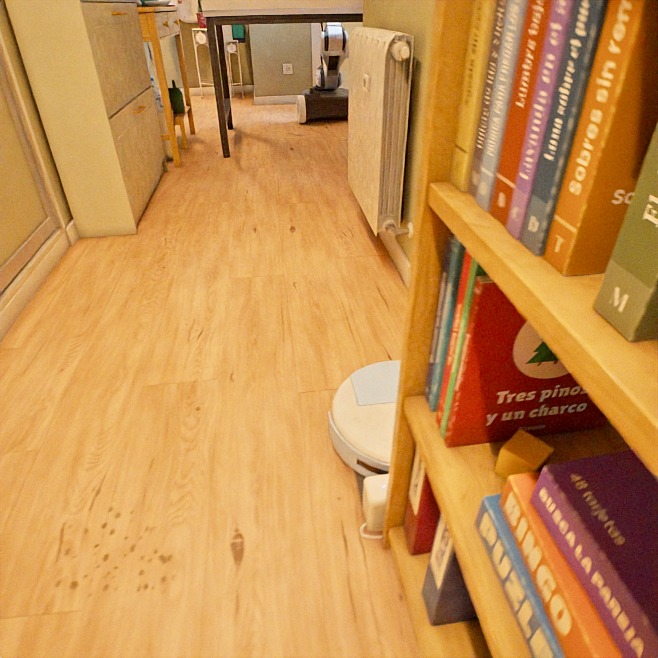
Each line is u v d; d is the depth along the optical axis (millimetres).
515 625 371
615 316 237
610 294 239
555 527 336
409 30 1309
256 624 709
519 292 286
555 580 322
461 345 454
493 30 333
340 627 705
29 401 1115
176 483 923
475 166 387
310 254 1745
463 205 383
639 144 240
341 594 746
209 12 2384
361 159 1637
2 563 784
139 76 2120
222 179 2491
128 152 1872
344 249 1776
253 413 1080
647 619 255
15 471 945
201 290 1538
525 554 367
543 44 274
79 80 1571
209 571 778
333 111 3535
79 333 1346
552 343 255
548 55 267
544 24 270
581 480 333
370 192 1539
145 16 2257
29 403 1110
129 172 1867
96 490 909
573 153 262
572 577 319
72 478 932
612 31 221
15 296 1410
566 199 273
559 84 262
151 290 1542
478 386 471
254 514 867
